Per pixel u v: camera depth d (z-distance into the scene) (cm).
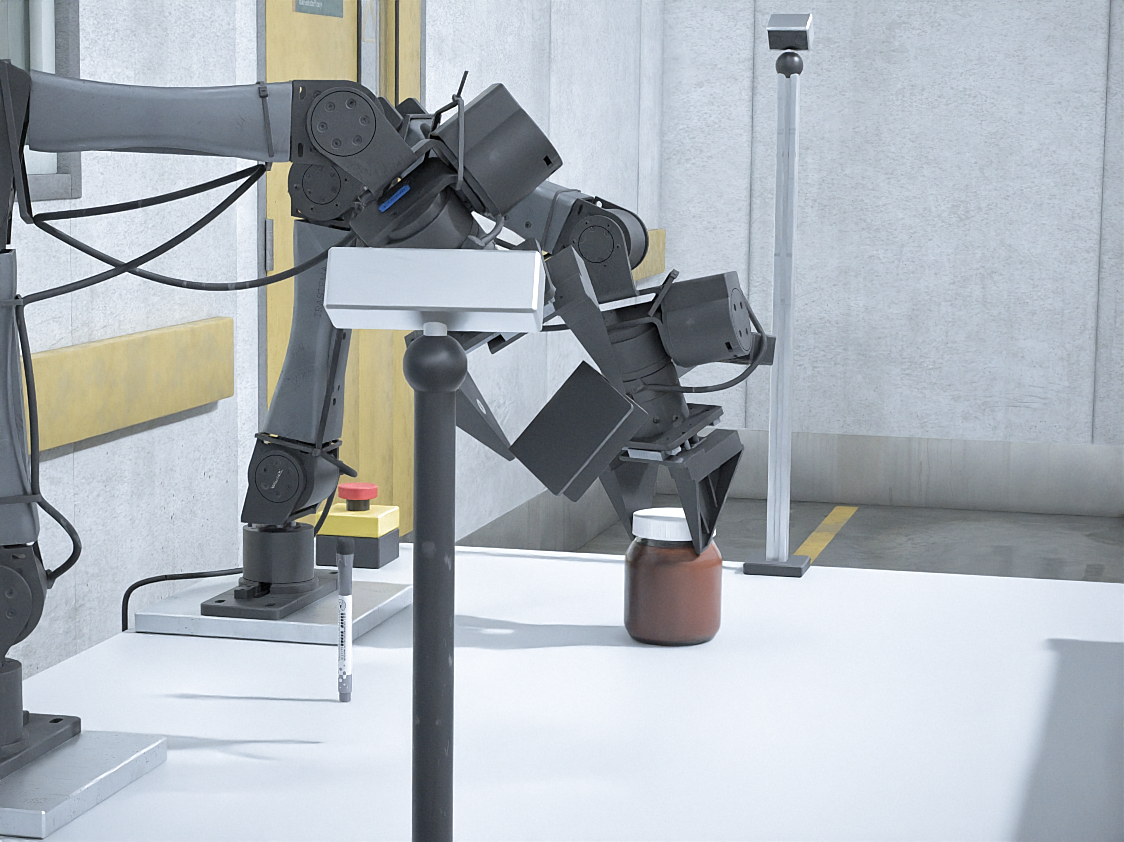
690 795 163.9
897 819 158.9
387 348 548.5
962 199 808.6
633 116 785.6
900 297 817.6
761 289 828.9
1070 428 809.0
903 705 189.8
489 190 161.3
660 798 163.0
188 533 442.4
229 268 455.9
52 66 385.6
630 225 203.9
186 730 179.3
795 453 832.6
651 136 813.6
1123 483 806.7
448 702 104.3
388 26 544.0
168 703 187.4
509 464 656.3
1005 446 814.8
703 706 188.6
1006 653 208.8
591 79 727.7
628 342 203.2
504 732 179.9
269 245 471.5
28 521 159.1
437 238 161.2
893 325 819.3
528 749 175.2
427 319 102.0
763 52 818.8
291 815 158.0
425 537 103.1
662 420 206.0
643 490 214.1
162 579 221.7
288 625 209.1
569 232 204.1
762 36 818.3
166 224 426.7
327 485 217.0
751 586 237.2
